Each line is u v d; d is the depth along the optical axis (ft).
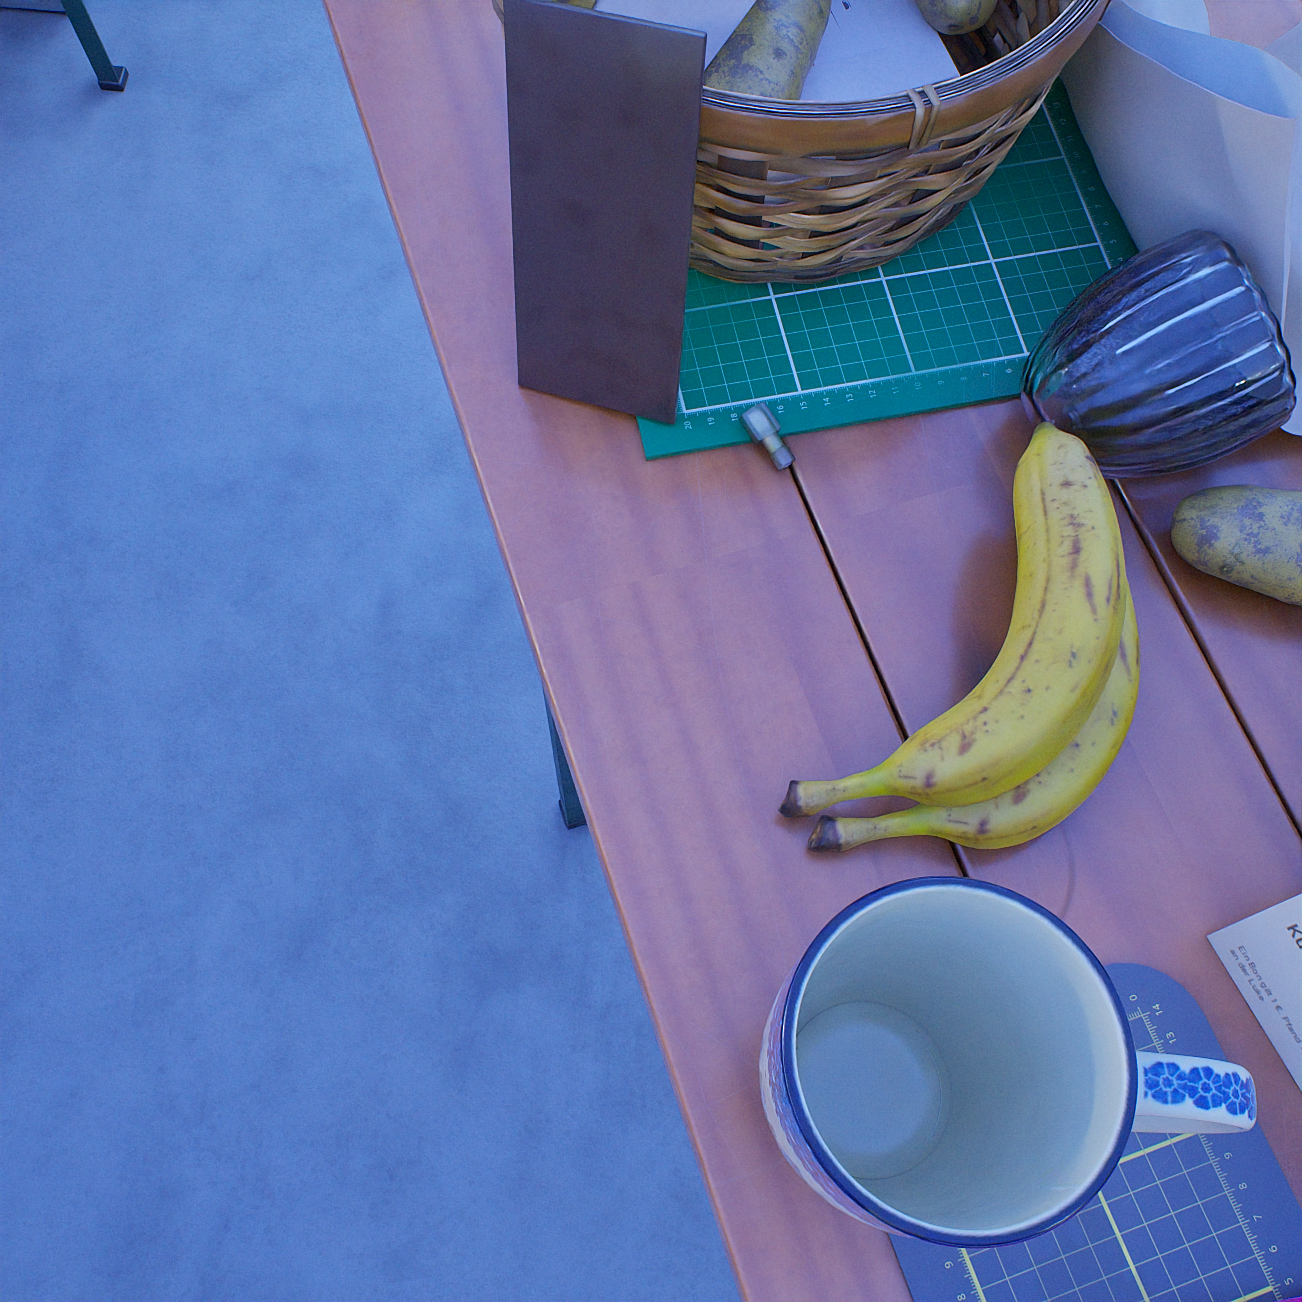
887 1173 1.389
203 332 4.856
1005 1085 1.286
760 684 1.651
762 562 1.716
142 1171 3.767
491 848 4.134
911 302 1.863
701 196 1.626
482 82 2.021
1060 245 1.904
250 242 5.014
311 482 4.623
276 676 4.345
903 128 1.473
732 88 1.647
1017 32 1.883
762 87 1.649
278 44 5.393
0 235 5.010
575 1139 3.812
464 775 4.224
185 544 4.525
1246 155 1.515
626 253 1.595
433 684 4.341
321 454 4.667
